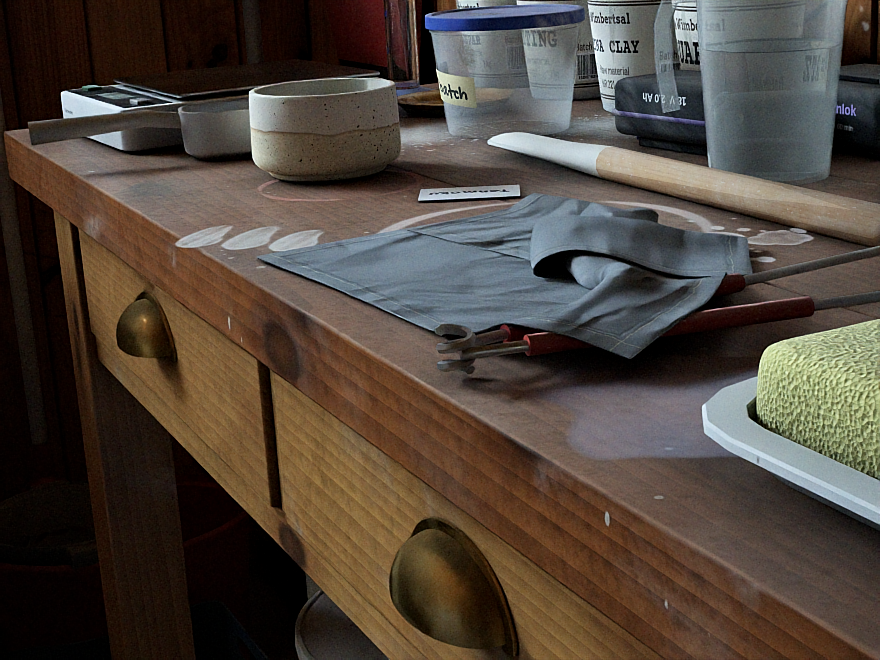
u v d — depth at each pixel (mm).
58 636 1843
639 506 439
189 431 1068
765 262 717
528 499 498
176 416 1096
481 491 532
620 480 459
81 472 2247
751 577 390
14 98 2076
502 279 705
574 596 553
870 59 1162
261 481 903
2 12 2041
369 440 626
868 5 1153
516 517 509
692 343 595
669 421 508
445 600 618
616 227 737
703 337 602
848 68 1043
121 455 1358
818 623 365
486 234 798
